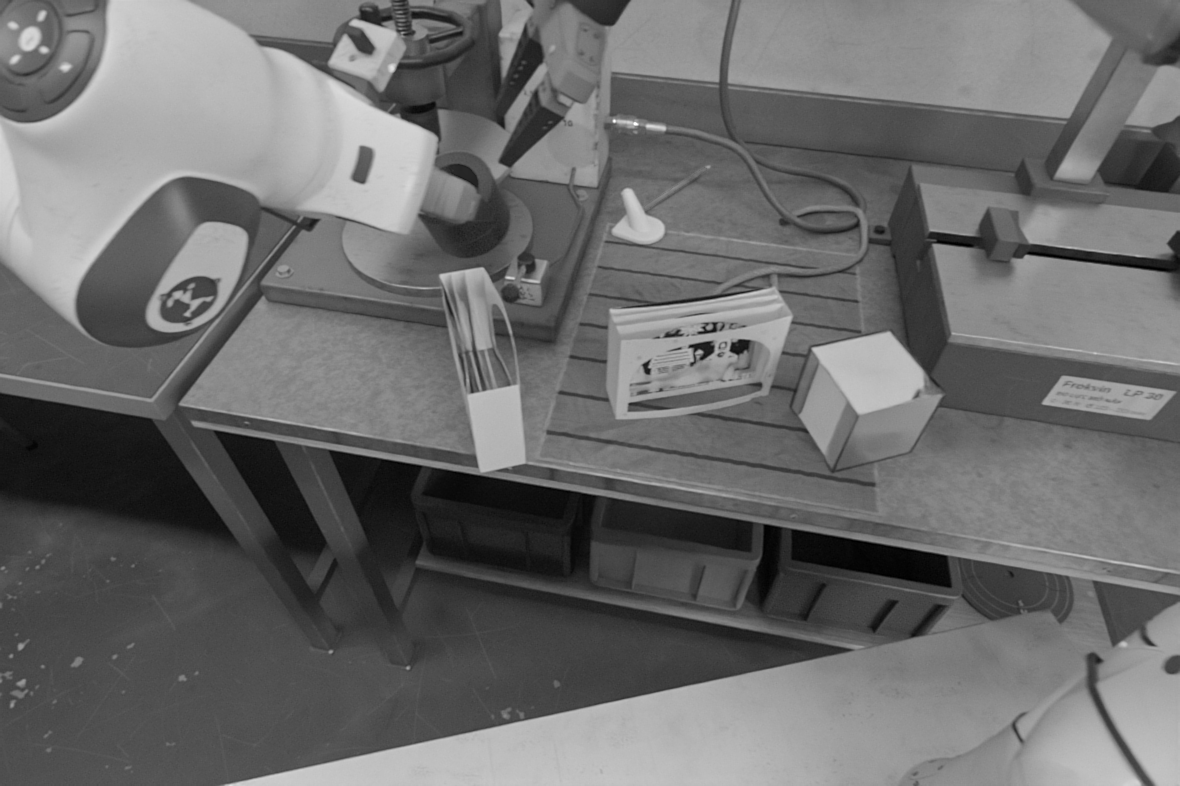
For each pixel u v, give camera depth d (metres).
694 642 1.494
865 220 1.009
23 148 0.304
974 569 1.406
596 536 1.226
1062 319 0.737
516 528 1.255
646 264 0.961
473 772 0.712
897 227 0.977
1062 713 0.421
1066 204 0.883
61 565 1.582
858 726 0.749
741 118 1.158
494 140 0.872
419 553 1.411
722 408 0.790
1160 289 0.774
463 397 0.794
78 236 0.328
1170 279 0.786
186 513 1.678
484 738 0.734
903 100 1.108
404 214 0.418
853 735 0.743
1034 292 0.766
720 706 0.760
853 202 1.074
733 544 1.421
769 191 0.993
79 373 0.807
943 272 0.786
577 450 0.747
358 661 1.453
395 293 0.864
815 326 0.884
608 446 0.751
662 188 1.089
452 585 1.569
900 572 1.336
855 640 1.310
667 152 1.161
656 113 1.179
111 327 0.356
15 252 0.347
